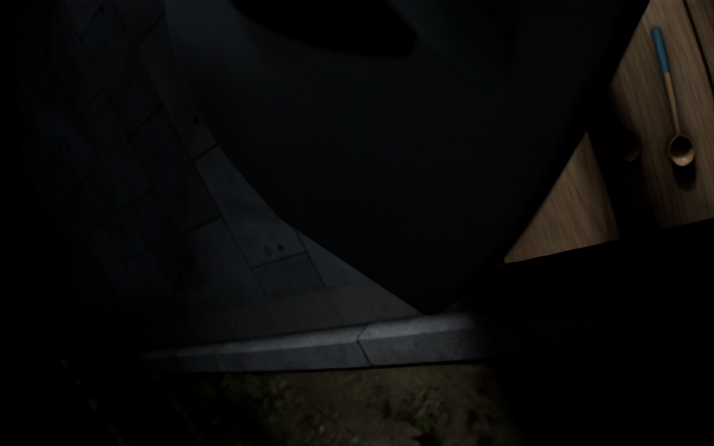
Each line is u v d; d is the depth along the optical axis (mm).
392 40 61
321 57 56
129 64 1769
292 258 1765
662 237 1041
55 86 2156
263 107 71
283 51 60
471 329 1328
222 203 1837
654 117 361
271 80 65
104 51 1820
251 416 2258
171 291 2388
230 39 66
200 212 1941
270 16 64
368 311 1675
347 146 62
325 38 60
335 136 63
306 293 1815
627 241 1092
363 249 86
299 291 1831
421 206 59
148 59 1696
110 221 2421
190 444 3400
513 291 1330
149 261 2373
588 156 405
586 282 1197
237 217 1827
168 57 1634
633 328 1066
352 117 58
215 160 1745
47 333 4331
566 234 448
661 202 387
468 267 62
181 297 2358
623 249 1106
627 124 375
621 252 1112
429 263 69
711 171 353
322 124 63
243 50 66
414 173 56
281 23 62
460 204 54
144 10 1594
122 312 2892
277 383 1999
